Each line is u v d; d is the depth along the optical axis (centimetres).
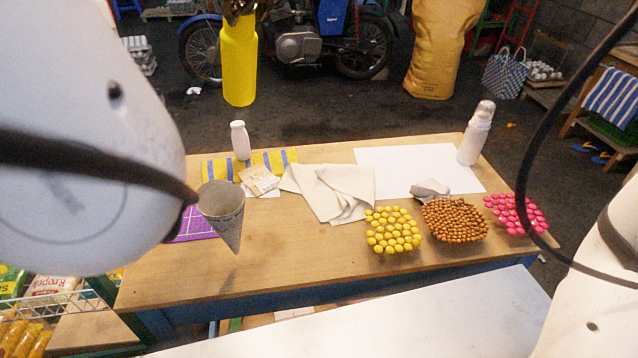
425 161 87.6
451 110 255.9
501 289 57.3
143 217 14.3
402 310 54.3
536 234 26.2
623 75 174.9
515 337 51.2
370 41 272.9
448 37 233.0
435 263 63.6
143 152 14.2
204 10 421.7
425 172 84.1
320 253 65.1
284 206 74.7
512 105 263.0
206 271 61.7
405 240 63.2
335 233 68.9
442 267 64.6
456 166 86.1
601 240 36.3
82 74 12.3
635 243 32.4
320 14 241.6
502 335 51.4
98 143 12.7
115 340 104.1
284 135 227.4
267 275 61.2
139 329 81.8
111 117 13.1
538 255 71.0
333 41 262.2
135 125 14.1
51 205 12.2
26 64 11.0
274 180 80.1
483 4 222.9
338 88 282.5
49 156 5.1
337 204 74.5
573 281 35.3
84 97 12.3
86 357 88.6
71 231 12.8
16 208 11.8
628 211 33.0
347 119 244.2
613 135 199.0
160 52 340.6
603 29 238.2
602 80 185.5
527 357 49.0
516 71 254.3
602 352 26.9
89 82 12.5
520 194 24.3
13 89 10.8
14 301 77.0
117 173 6.9
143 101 14.9
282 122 240.1
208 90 277.2
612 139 195.6
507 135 230.2
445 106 260.6
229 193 56.3
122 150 13.4
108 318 109.4
